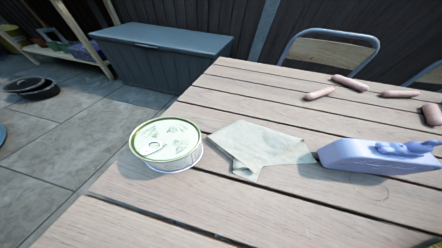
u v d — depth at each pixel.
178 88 1.372
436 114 0.358
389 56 1.111
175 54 1.049
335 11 0.981
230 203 0.211
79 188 0.832
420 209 0.221
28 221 0.714
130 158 0.251
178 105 0.356
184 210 0.202
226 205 0.209
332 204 0.219
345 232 0.195
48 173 0.879
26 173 0.871
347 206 0.218
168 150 0.203
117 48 1.143
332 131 0.326
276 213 0.206
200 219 0.195
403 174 0.239
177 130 0.229
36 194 0.797
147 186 0.221
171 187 0.222
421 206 0.225
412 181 0.254
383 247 0.186
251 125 0.292
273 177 0.243
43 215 0.734
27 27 1.881
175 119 0.245
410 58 1.091
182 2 1.170
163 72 1.237
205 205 0.207
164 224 0.189
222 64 0.530
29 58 1.672
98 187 0.215
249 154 0.255
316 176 0.249
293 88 0.444
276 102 0.395
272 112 0.359
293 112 0.364
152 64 1.195
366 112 0.382
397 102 0.425
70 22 1.090
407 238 0.195
